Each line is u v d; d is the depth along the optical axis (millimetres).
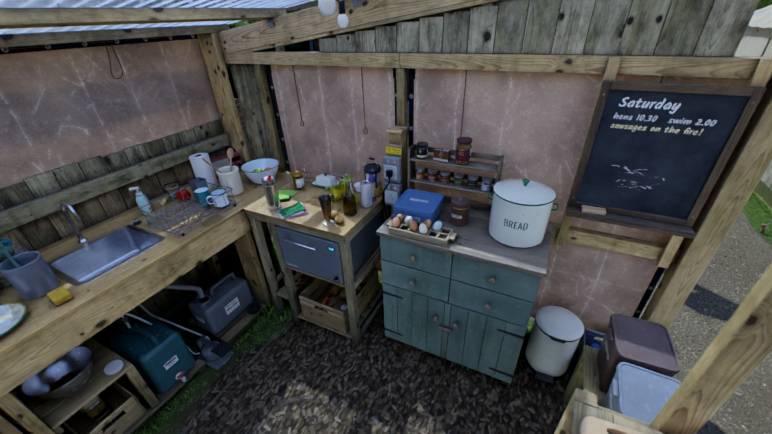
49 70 1608
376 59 1758
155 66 2021
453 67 1607
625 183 1490
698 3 1153
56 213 1722
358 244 1986
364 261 2110
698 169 1346
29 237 1647
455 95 1718
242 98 2364
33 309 1322
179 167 2259
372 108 1970
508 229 1536
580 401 1002
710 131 1272
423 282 1774
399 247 1727
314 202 2023
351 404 1864
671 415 880
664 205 1463
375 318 2393
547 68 1438
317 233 1793
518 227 1506
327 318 2203
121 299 1481
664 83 1264
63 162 1731
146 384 1738
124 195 1992
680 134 1318
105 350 1722
